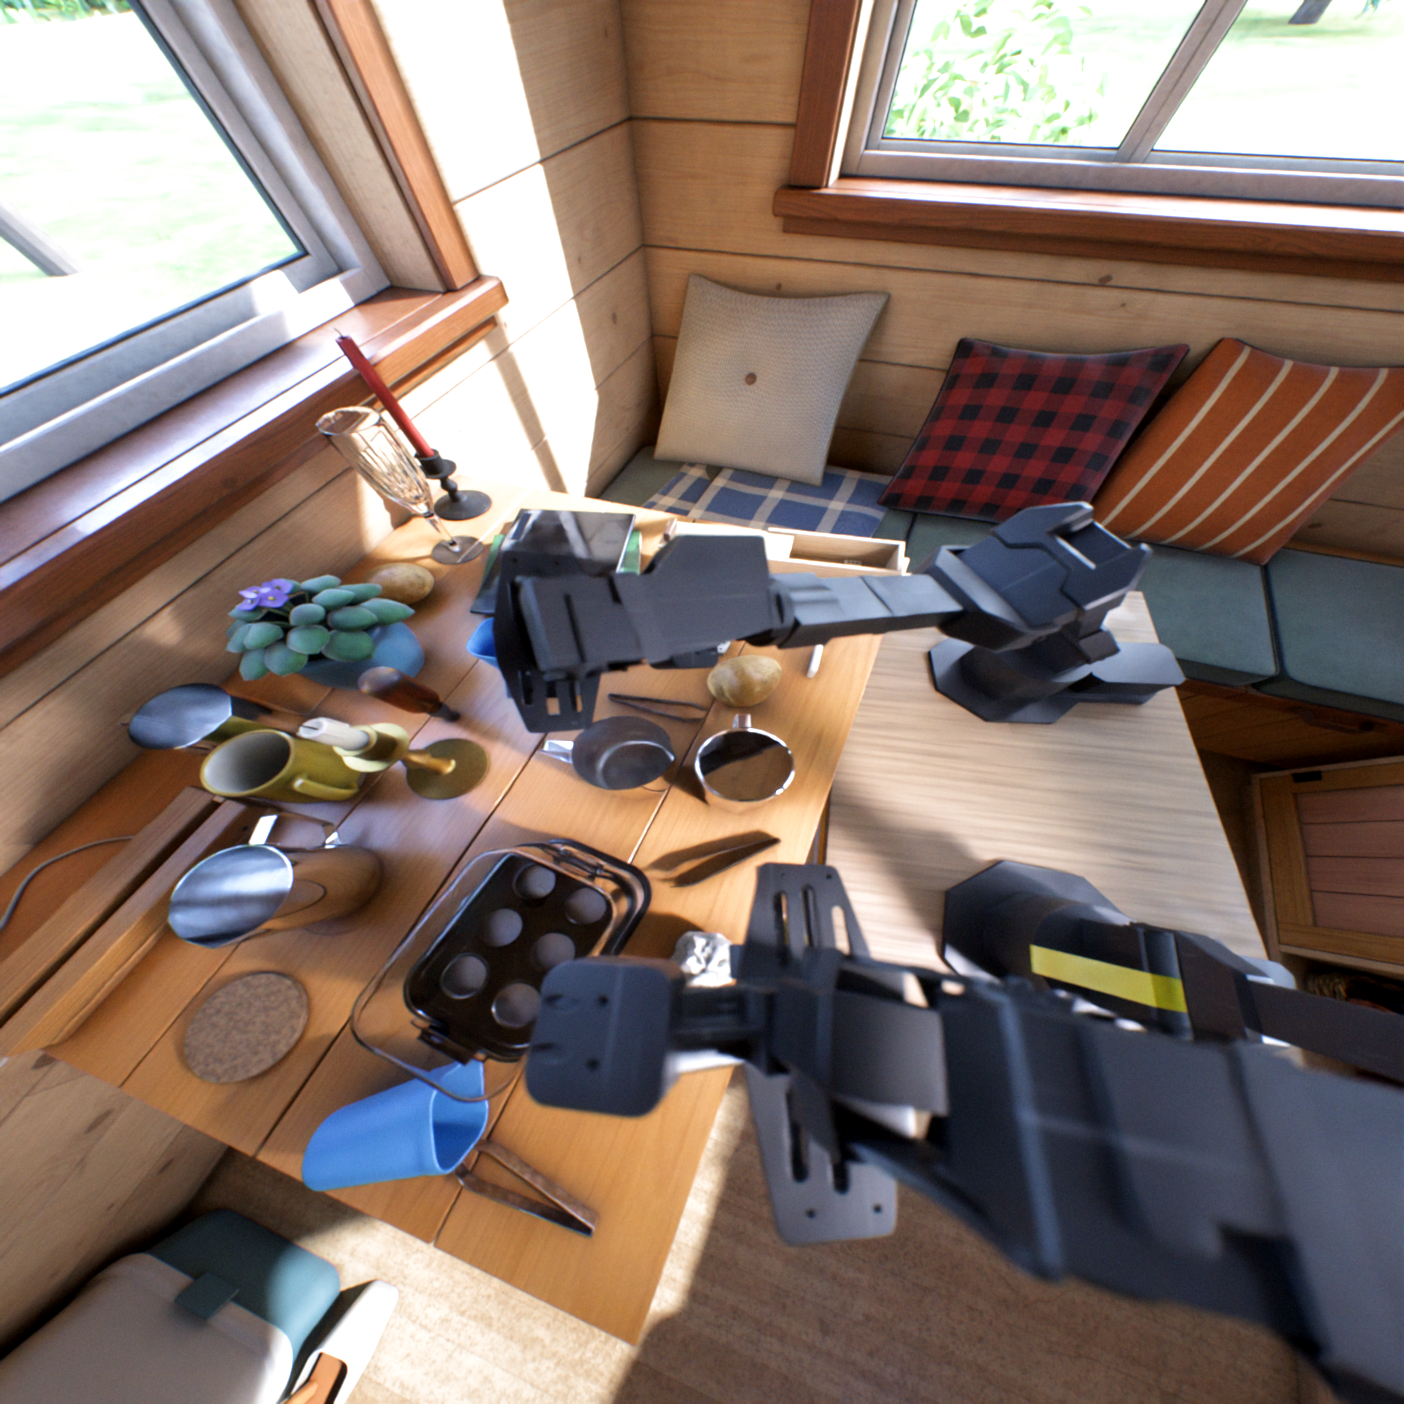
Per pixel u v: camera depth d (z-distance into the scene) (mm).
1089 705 593
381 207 502
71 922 371
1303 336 739
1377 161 622
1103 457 863
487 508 657
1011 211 682
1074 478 881
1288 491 822
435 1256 792
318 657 423
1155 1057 84
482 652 446
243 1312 676
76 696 421
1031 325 826
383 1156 282
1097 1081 83
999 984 102
